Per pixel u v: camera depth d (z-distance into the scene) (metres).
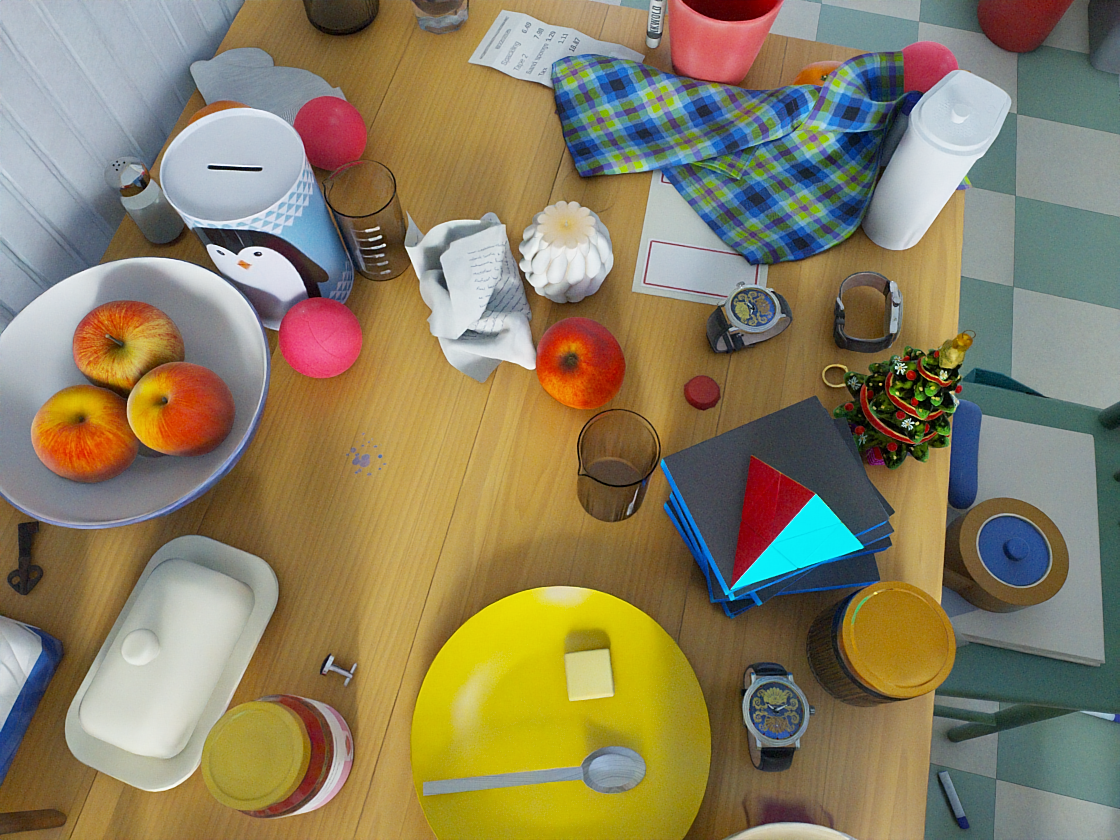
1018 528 0.855
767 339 0.686
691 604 0.603
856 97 0.721
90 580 0.608
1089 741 1.262
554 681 0.577
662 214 0.739
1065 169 1.701
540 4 0.844
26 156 0.642
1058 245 1.626
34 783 0.553
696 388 0.665
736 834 0.448
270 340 0.688
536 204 0.744
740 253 0.722
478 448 0.651
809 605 0.603
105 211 0.747
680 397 0.669
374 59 0.813
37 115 0.643
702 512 0.535
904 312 0.701
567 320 0.626
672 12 0.734
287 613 0.600
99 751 0.552
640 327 0.694
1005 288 1.585
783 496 0.492
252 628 0.584
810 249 0.722
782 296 0.664
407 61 0.812
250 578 0.602
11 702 0.524
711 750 0.546
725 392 0.671
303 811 0.512
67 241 0.710
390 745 0.565
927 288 0.710
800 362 0.682
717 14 0.803
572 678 0.564
